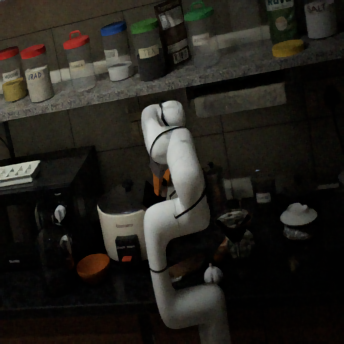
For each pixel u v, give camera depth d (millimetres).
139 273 2258
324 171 2381
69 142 2729
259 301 1958
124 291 2186
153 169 1964
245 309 2006
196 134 2524
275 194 2355
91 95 2365
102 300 2177
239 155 2481
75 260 2413
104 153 2682
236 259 2160
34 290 2362
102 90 2381
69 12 2611
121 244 2258
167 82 2251
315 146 2373
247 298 1969
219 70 2181
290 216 2132
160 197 2045
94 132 2677
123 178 2676
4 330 2360
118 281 2252
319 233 2153
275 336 1991
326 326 1926
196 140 2529
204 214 1690
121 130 2632
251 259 2135
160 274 1719
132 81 2370
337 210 2111
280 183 2449
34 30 2684
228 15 2381
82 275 2249
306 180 2322
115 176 2687
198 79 2209
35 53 2450
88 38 2421
